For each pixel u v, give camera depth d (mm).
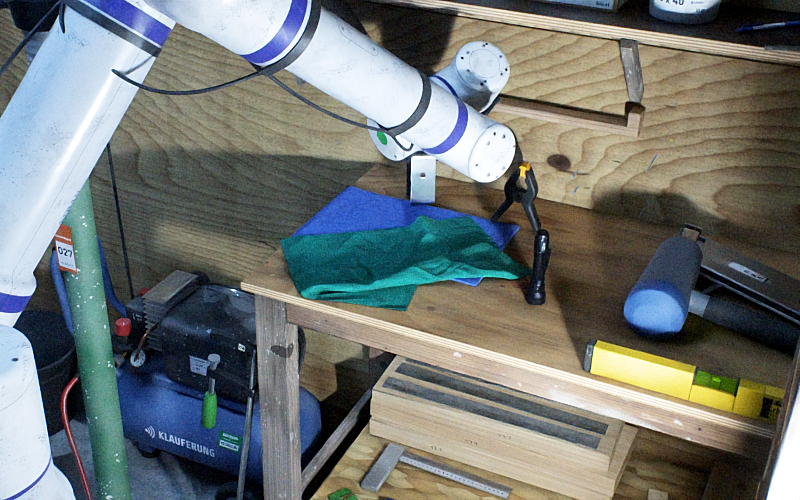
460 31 2117
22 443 1267
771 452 1524
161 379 2473
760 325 1718
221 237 2657
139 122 2598
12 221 1340
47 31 1513
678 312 1702
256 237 2607
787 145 1944
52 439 2791
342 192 2196
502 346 1724
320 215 2100
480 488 2269
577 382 1665
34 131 1326
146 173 2667
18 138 1328
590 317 1807
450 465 2335
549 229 2085
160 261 2791
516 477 2296
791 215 2000
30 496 1306
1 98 2764
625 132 2008
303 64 1373
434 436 2350
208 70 2434
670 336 1729
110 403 1862
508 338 1744
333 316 1867
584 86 2057
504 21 2067
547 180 2185
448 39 2136
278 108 2397
